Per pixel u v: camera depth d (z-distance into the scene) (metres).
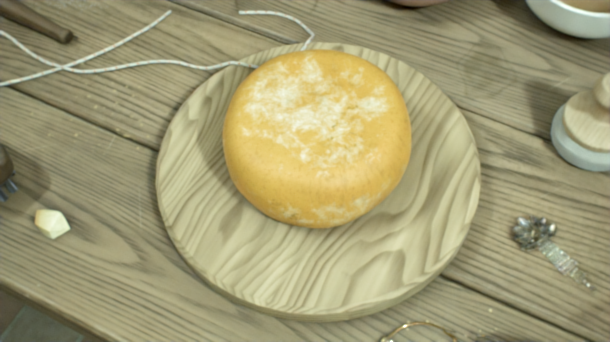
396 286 0.550
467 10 0.743
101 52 0.719
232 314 0.567
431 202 0.590
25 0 0.768
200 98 0.656
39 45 0.731
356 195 0.537
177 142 0.630
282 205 0.541
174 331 0.560
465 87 0.687
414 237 0.573
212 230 0.581
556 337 0.550
